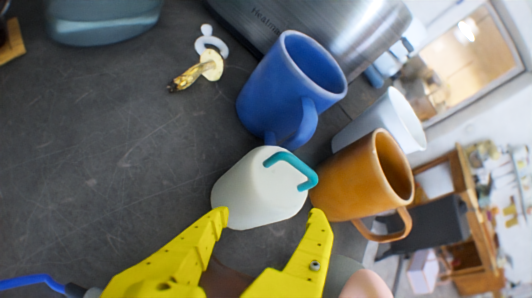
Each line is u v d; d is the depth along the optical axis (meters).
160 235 0.143
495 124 1.542
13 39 0.107
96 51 0.166
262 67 0.186
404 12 0.180
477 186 1.474
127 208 0.137
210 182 0.184
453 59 4.143
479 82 3.990
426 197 2.193
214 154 0.198
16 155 0.097
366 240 0.264
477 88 4.102
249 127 0.224
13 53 0.106
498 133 1.558
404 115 0.271
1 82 0.097
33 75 0.120
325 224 0.097
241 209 0.137
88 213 0.119
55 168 0.114
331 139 0.311
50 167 0.112
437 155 2.138
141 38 0.202
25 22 0.120
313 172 0.124
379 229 1.786
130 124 0.163
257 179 0.126
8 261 0.069
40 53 0.128
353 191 0.189
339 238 0.239
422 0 1.387
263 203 0.124
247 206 0.130
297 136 0.161
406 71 4.832
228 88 0.242
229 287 0.152
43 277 0.054
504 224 1.922
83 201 0.120
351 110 0.392
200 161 0.187
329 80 0.220
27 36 0.121
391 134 0.222
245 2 0.244
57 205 0.107
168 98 0.194
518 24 0.933
